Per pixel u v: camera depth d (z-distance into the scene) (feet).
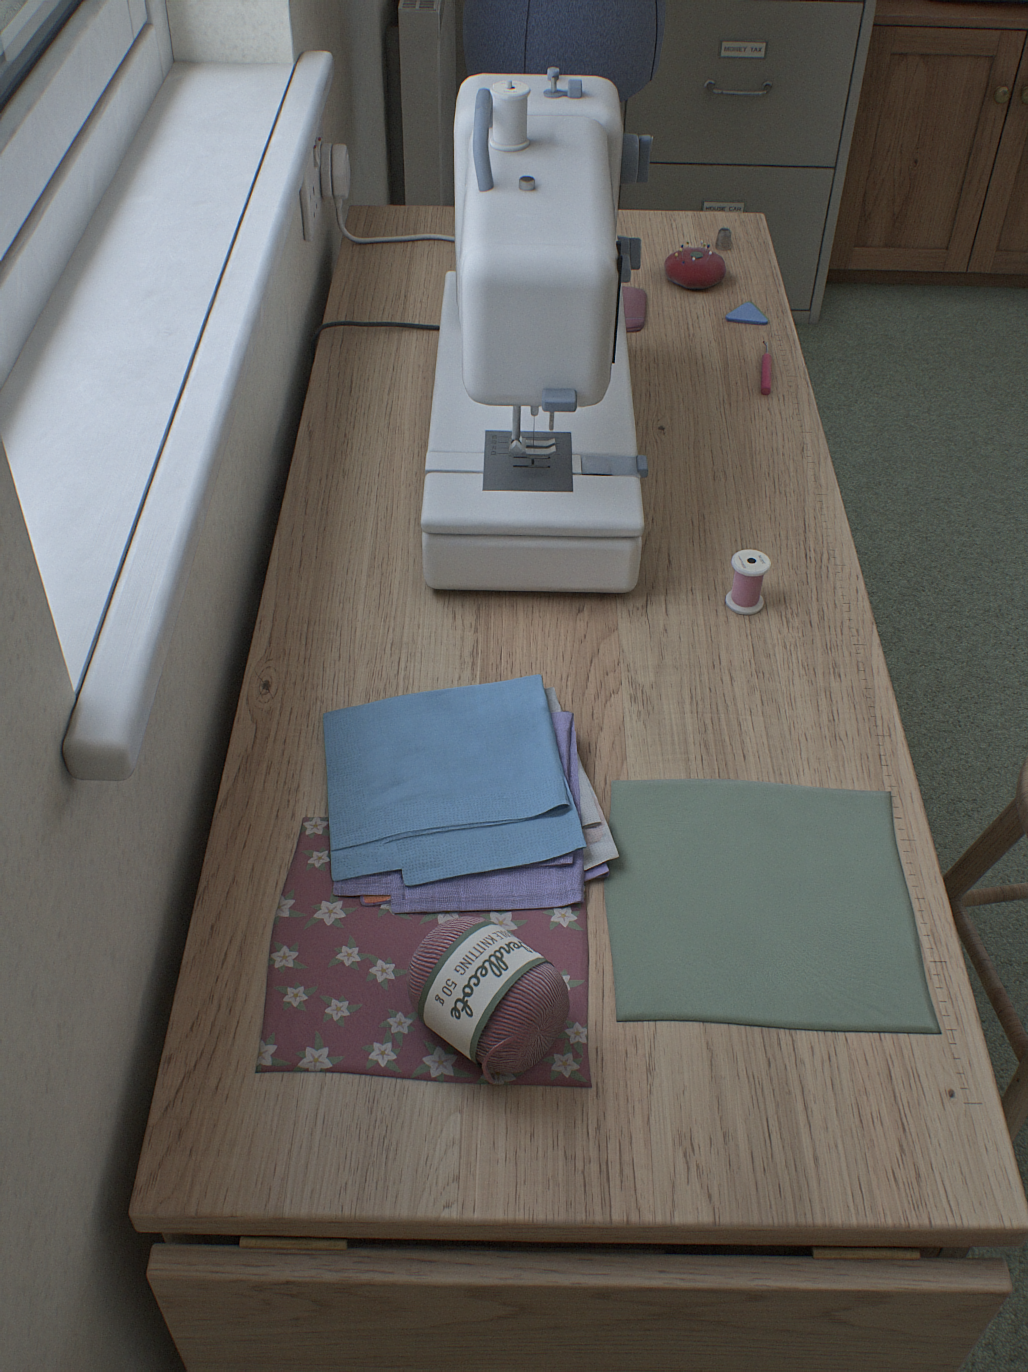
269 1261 2.481
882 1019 2.761
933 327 9.657
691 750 3.294
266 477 4.131
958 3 8.766
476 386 3.335
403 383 4.448
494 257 3.130
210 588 3.392
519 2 5.395
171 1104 2.608
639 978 2.825
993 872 6.161
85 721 2.293
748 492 4.046
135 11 4.043
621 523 3.495
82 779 2.304
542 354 3.262
